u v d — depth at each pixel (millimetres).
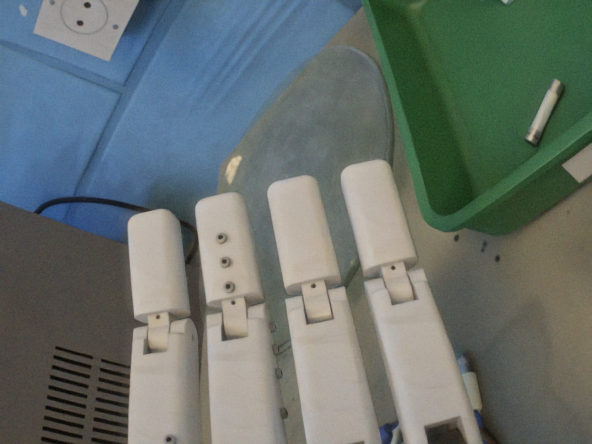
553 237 167
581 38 171
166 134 505
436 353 97
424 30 280
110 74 431
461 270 205
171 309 118
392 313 106
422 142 205
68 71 427
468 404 88
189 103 469
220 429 94
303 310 111
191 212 623
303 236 119
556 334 153
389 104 295
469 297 196
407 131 206
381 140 291
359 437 87
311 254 117
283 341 312
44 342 382
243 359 105
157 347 115
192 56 421
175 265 123
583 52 169
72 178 562
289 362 298
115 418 387
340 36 387
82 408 374
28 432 334
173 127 497
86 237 457
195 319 485
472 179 208
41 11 320
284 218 122
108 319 430
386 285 113
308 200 123
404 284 112
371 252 116
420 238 235
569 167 144
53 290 411
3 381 343
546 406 145
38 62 412
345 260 284
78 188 582
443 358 95
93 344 410
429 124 219
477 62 230
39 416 347
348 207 124
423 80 246
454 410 87
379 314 107
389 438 198
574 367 141
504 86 208
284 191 124
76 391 378
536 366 156
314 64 414
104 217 634
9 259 397
